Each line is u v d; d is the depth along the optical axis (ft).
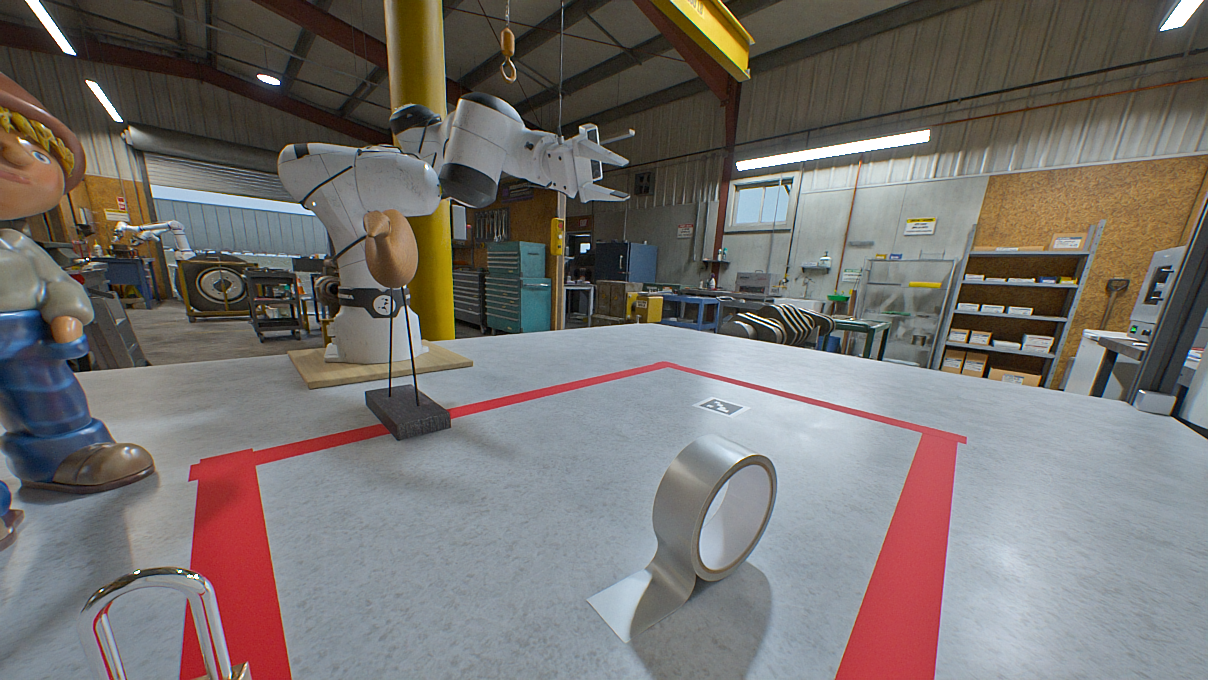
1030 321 13.755
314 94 29.323
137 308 22.147
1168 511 1.225
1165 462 1.602
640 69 20.884
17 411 0.959
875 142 15.665
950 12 14.223
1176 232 11.450
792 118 18.342
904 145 15.624
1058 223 13.016
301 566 0.818
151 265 25.357
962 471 1.421
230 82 27.105
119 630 0.660
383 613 0.720
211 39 23.384
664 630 0.717
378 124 33.536
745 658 0.672
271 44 23.305
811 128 17.884
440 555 0.871
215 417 1.529
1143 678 0.676
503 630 0.699
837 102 17.045
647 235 25.310
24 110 0.854
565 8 17.396
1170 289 2.345
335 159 2.062
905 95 15.361
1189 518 1.191
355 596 0.753
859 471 1.377
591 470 1.281
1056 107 12.754
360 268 2.203
